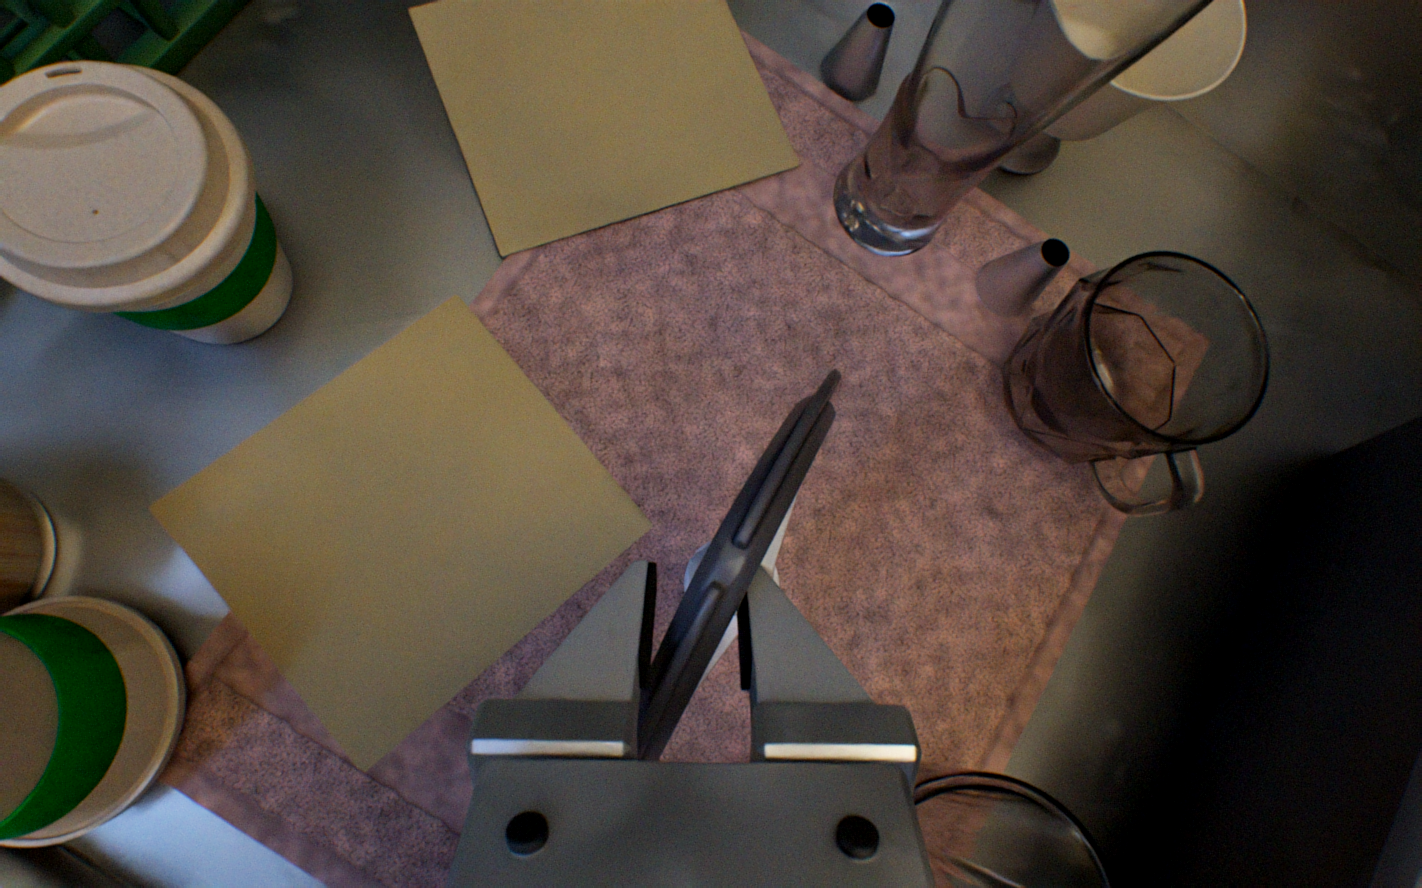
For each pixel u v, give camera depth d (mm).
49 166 269
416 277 395
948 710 389
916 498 407
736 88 433
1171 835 383
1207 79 362
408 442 373
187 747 337
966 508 410
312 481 363
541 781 121
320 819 339
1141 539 427
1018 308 426
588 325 399
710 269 414
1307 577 403
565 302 400
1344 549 390
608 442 389
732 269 416
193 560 350
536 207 405
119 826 332
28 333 363
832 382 211
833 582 392
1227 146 486
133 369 367
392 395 376
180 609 351
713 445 397
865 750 134
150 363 369
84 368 364
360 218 397
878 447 409
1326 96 429
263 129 398
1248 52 433
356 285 390
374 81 412
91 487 355
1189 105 478
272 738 342
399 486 369
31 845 304
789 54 452
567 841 113
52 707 268
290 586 354
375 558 361
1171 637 419
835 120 443
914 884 108
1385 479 393
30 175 267
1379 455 408
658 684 176
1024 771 393
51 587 345
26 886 305
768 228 424
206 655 345
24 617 292
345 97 408
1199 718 412
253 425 370
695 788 120
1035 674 399
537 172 409
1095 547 417
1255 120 462
